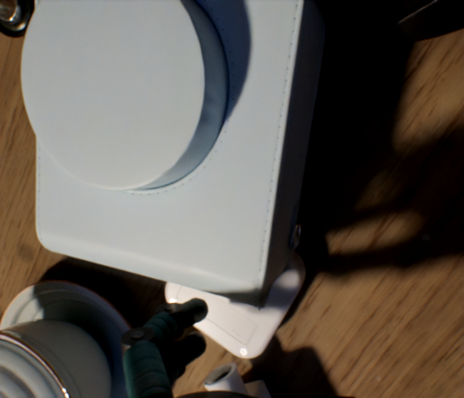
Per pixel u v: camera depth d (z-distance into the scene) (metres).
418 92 0.187
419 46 0.184
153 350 0.155
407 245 0.200
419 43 0.183
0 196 0.290
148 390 0.133
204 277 0.158
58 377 0.204
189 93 0.129
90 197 0.172
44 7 0.145
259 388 0.227
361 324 0.214
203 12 0.140
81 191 0.174
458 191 0.188
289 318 0.228
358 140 0.199
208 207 0.152
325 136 0.204
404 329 0.207
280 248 0.166
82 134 0.147
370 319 0.212
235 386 0.215
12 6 0.225
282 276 0.203
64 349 0.226
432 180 0.191
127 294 0.266
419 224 0.196
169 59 0.130
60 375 0.205
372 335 0.213
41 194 0.182
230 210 0.149
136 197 0.164
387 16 0.167
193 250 0.158
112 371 0.274
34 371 0.207
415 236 0.198
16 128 0.274
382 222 0.202
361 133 0.198
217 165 0.148
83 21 0.139
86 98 0.144
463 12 0.157
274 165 0.141
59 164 0.154
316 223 0.213
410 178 0.194
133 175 0.142
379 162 0.197
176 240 0.160
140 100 0.136
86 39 0.140
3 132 0.279
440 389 0.206
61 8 0.142
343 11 0.192
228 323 0.217
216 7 0.140
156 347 0.161
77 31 0.141
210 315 0.220
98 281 0.273
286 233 0.173
